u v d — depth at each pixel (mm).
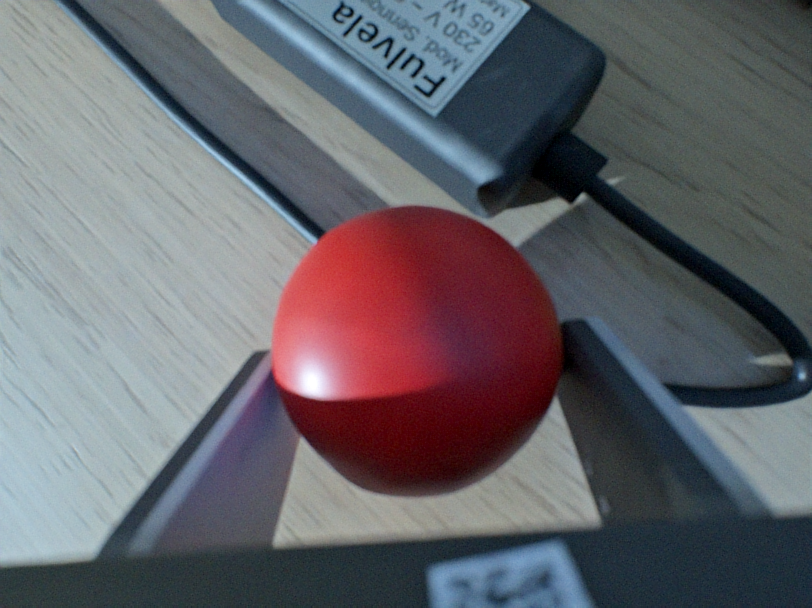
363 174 130
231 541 70
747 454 114
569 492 115
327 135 132
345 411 74
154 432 124
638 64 130
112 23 142
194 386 125
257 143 133
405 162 130
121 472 123
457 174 105
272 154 132
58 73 140
